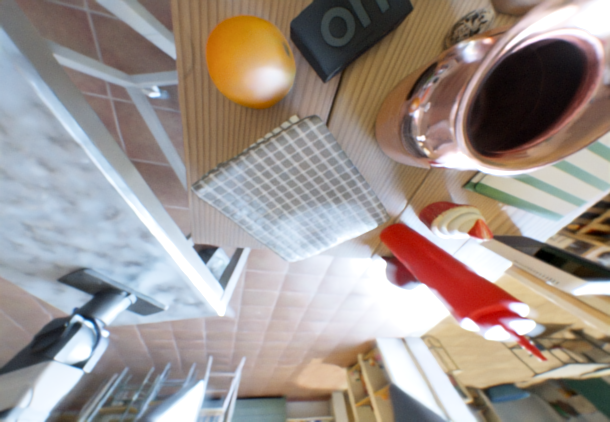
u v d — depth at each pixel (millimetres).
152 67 759
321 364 2917
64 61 455
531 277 1152
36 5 646
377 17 133
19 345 1994
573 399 4140
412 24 153
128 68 756
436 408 1841
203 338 2163
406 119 140
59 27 679
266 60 115
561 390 4346
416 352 2296
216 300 419
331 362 2893
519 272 1211
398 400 54
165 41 419
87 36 697
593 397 3708
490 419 4185
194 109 178
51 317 1733
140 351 2258
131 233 282
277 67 121
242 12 143
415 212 266
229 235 270
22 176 224
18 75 171
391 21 135
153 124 708
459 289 156
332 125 193
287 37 153
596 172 230
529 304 2176
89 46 713
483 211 273
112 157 243
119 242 291
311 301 1848
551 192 243
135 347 2188
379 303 1951
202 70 162
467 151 114
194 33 148
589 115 113
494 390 4485
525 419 4406
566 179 233
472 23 135
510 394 4281
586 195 250
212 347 2317
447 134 129
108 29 690
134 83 634
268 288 1679
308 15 131
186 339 2151
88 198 245
